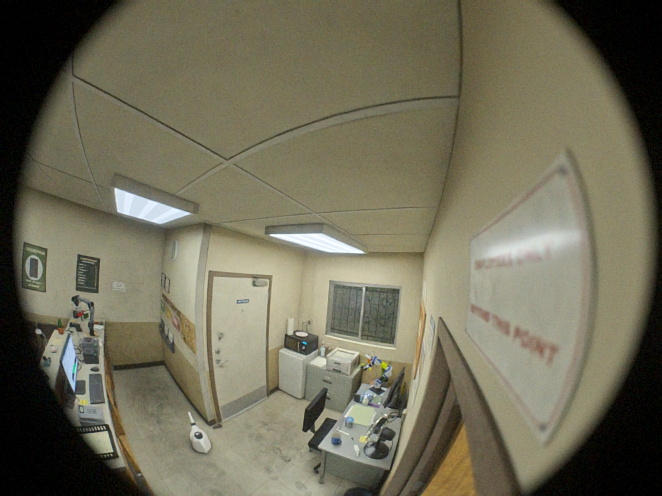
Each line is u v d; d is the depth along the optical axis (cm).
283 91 28.0
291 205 97.3
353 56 20.1
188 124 33.0
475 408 11.9
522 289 11.2
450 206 50.5
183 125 32.8
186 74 18.8
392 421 113.5
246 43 16.4
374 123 35.8
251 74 22.9
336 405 198.7
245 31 14.1
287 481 66.7
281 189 76.8
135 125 26.1
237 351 181.1
